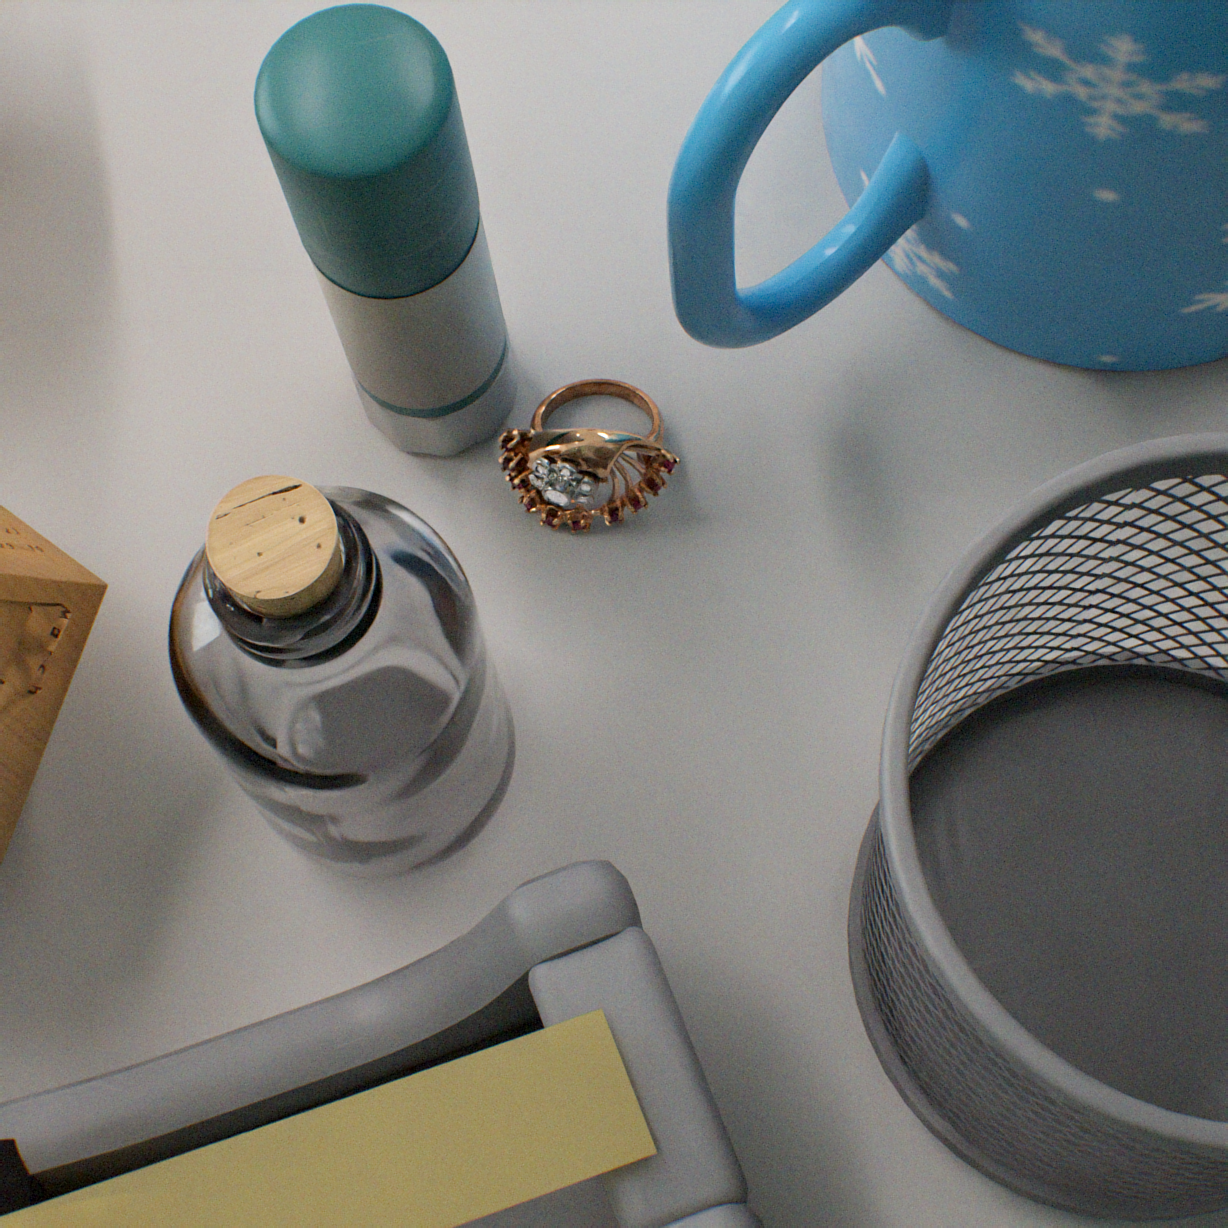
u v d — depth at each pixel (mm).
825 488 394
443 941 375
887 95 358
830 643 386
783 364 400
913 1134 362
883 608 387
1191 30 298
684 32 420
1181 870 369
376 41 312
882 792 279
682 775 381
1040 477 392
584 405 400
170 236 414
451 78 312
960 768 376
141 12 427
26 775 349
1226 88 310
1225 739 375
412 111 309
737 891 375
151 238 414
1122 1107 266
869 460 395
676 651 387
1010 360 398
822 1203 360
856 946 361
